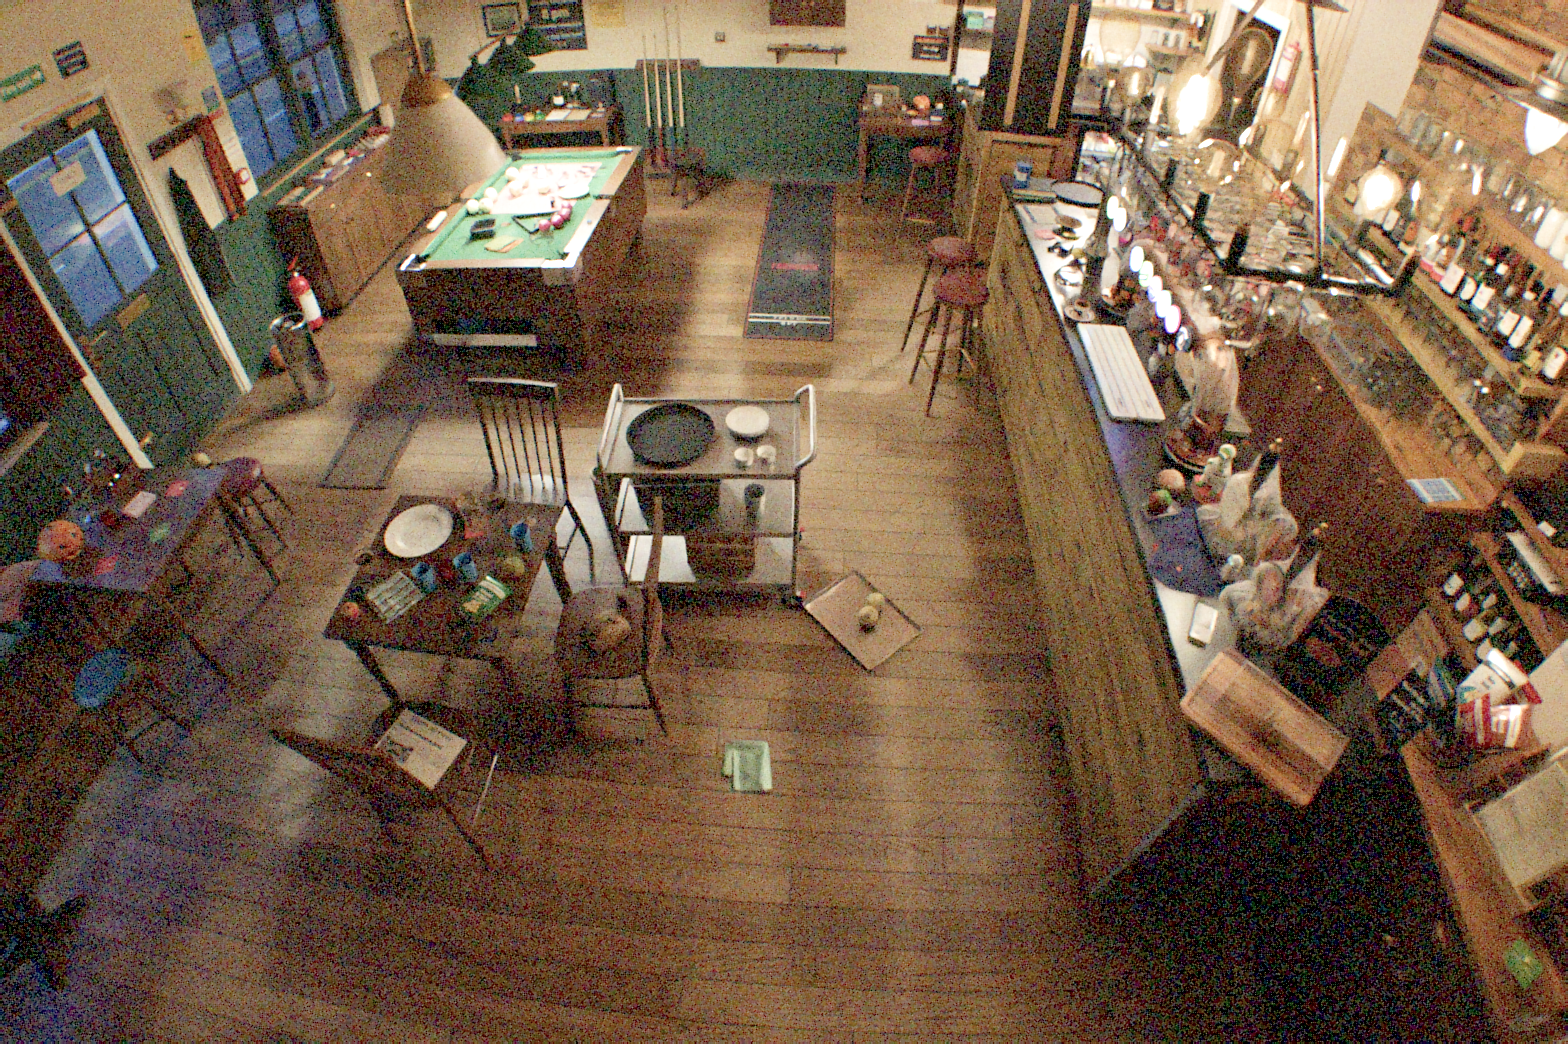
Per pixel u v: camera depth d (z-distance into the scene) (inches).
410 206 237.25
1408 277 68.23
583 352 181.04
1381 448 119.13
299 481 160.31
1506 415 94.69
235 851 102.37
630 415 122.88
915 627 134.34
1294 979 81.94
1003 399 173.48
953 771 115.34
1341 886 76.63
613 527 121.29
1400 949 65.08
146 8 131.05
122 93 130.12
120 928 91.89
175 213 151.76
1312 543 70.78
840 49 232.72
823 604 138.02
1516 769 59.40
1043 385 141.69
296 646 129.62
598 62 243.17
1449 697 63.35
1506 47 89.72
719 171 270.25
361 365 191.48
